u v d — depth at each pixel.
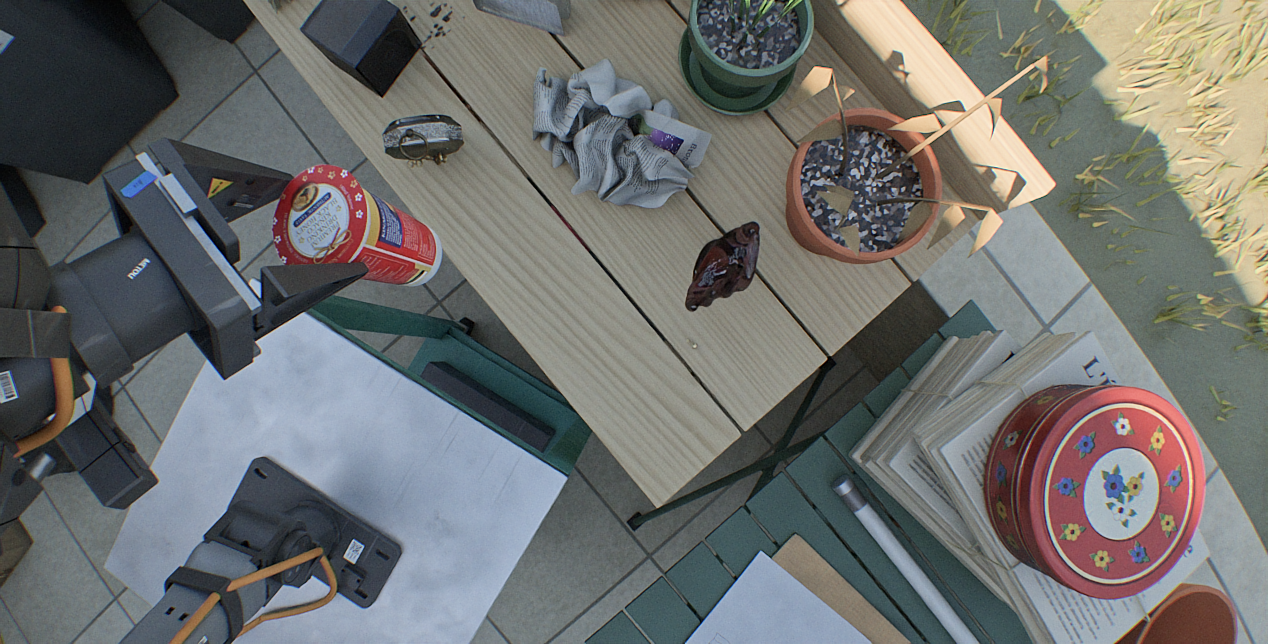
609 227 0.680
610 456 1.513
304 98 1.547
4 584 1.484
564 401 1.313
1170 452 0.519
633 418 0.671
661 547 1.504
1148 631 0.769
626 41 0.689
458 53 0.688
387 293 1.527
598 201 0.682
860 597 0.786
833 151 0.584
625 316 0.676
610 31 0.690
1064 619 0.591
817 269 0.679
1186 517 0.517
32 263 0.220
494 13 0.684
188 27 1.555
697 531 1.506
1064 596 0.592
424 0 0.691
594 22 0.690
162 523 0.638
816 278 0.679
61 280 0.247
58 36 1.109
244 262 1.528
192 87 1.548
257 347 0.329
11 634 1.478
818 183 0.584
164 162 0.287
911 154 0.537
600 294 0.677
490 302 0.676
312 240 0.373
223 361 0.304
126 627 1.484
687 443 0.670
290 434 0.643
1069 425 0.520
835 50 0.687
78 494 1.499
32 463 0.235
